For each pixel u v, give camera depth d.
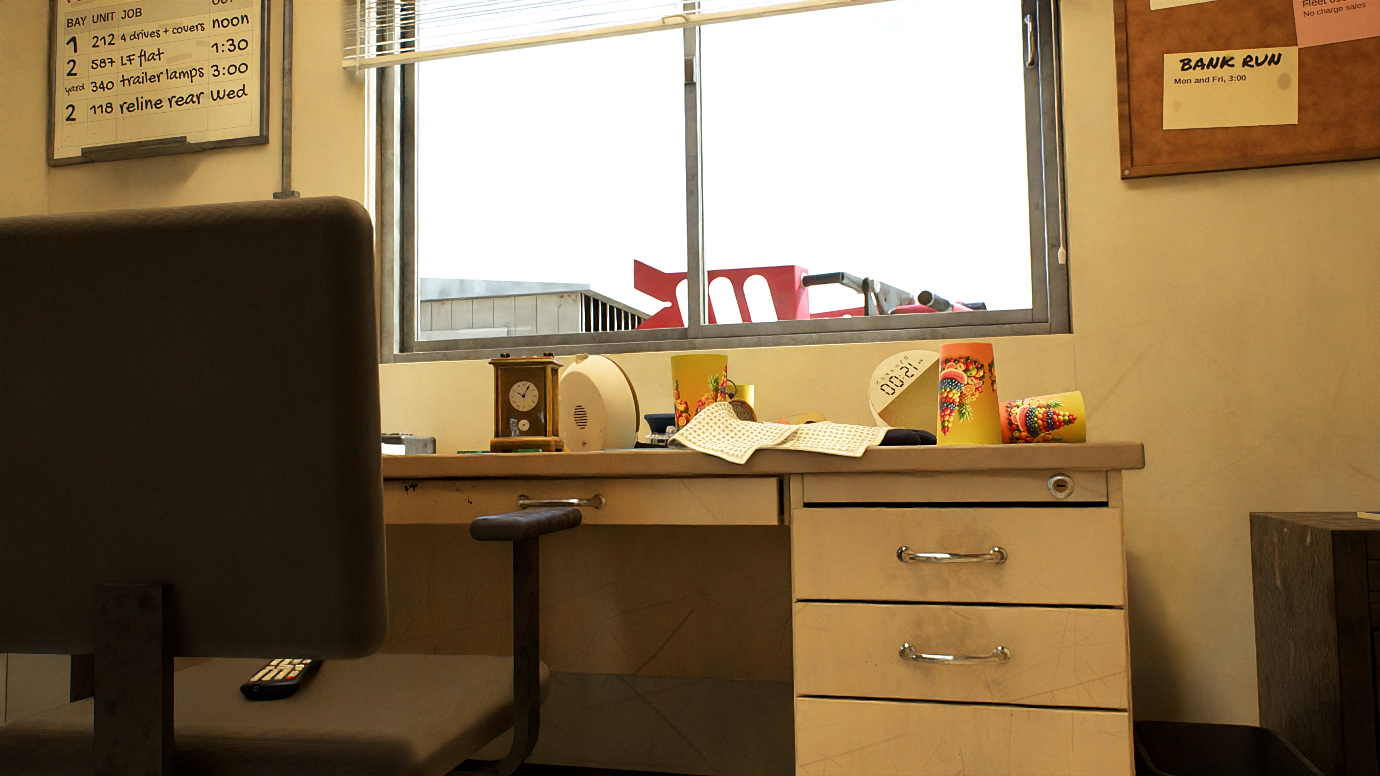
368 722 1.041
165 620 0.949
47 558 0.995
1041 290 2.023
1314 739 1.507
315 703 1.128
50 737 1.048
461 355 2.339
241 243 0.949
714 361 1.415
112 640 0.954
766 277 2.636
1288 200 1.855
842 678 1.289
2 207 2.479
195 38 2.492
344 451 0.941
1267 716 1.762
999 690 1.240
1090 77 1.957
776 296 2.626
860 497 1.314
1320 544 1.451
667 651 2.061
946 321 2.068
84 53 2.579
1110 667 1.209
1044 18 2.045
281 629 0.953
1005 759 1.234
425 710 1.088
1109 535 1.217
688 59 2.231
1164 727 1.611
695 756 2.082
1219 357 1.870
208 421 0.960
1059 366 1.942
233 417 0.956
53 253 0.985
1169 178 1.910
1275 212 1.860
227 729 1.032
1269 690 1.743
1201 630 1.852
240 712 1.092
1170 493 1.879
